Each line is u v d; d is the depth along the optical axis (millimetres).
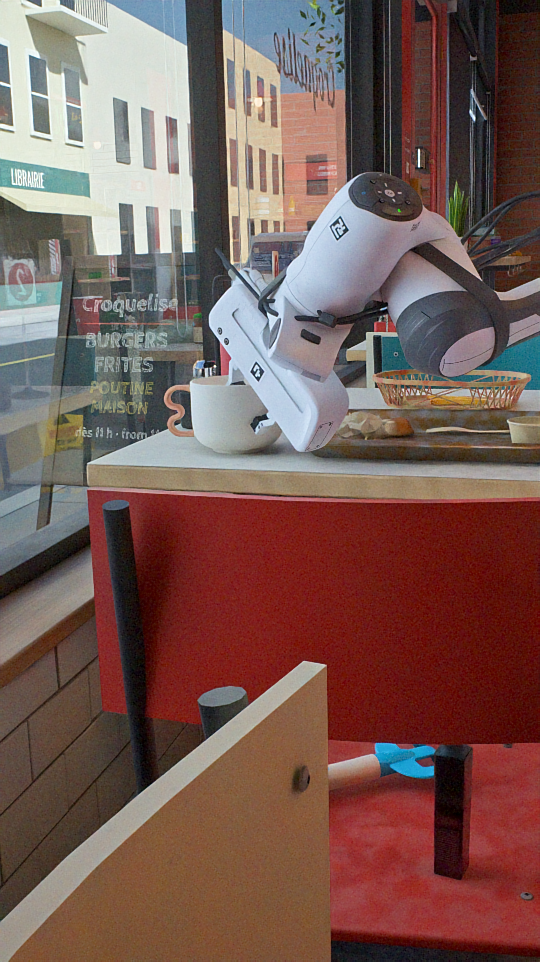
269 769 354
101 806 1282
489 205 8574
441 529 648
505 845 874
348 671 679
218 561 688
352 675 679
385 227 912
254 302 1076
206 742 331
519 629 662
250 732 339
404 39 3503
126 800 1358
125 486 1136
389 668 673
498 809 931
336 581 666
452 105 5823
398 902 800
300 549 667
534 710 675
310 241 961
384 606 664
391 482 1042
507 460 1080
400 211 914
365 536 656
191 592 700
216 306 1117
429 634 665
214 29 1864
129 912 280
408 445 1088
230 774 328
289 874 376
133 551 695
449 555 652
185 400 1349
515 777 988
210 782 317
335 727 690
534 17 8516
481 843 878
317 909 404
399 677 674
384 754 984
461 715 676
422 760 1027
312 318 981
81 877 259
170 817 297
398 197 926
